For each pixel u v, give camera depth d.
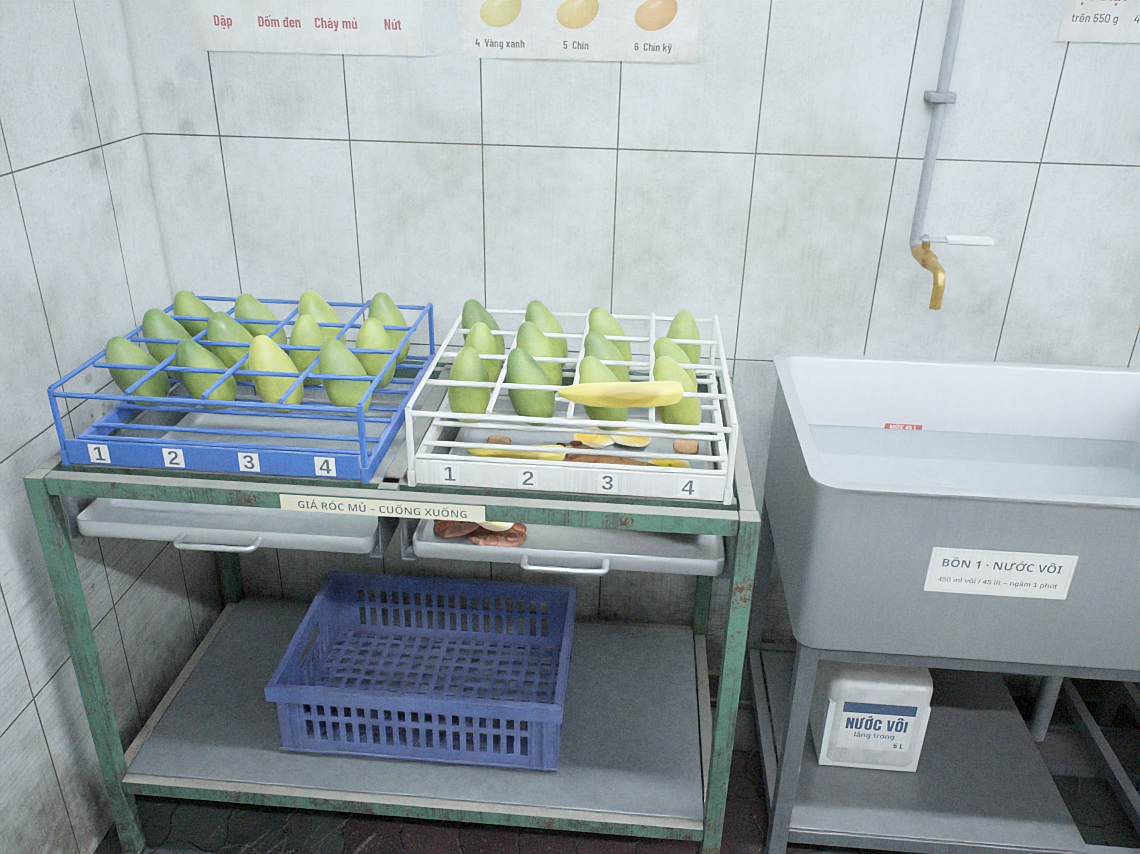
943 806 1.645
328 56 1.670
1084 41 1.555
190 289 1.886
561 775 1.655
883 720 1.662
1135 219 1.672
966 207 1.688
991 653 1.392
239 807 1.820
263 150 1.753
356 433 1.781
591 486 1.338
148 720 1.766
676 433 1.462
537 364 1.457
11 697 1.462
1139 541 1.291
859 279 1.761
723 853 1.744
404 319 1.701
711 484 1.320
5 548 1.429
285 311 1.889
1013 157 1.645
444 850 1.739
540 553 1.384
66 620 1.480
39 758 1.541
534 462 1.373
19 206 1.419
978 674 1.963
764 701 1.886
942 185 1.675
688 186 1.714
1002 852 1.580
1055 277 1.728
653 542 1.455
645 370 1.714
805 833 1.600
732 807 1.842
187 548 1.393
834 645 1.410
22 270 1.434
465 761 1.659
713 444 1.737
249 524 1.480
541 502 1.331
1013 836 1.590
